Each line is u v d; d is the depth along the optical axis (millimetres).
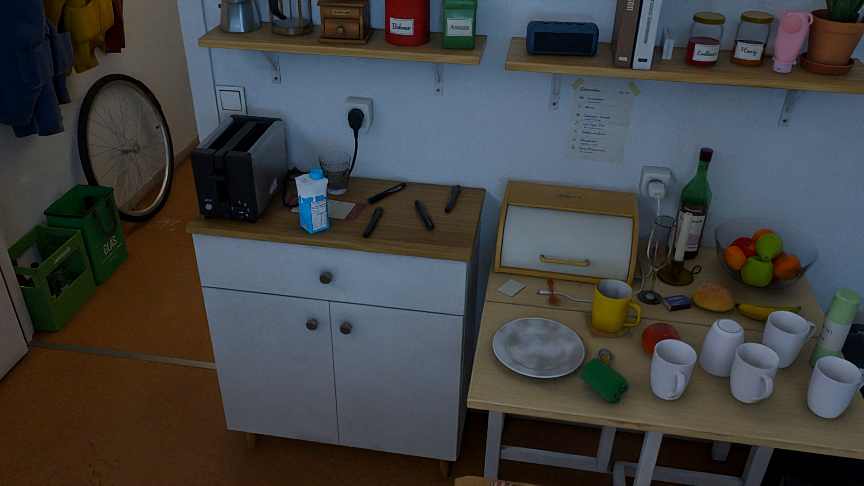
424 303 1850
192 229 1837
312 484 2217
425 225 1856
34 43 2531
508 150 1973
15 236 2835
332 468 2270
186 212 3607
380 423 2100
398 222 1867
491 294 1796
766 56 1704
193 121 4190
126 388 2557
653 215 2001
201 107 2047
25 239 2855
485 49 1841
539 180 2003
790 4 1670
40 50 2522
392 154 2038
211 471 2254
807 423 1445
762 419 1453
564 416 1469
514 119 1924
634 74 1612
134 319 2885
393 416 2076
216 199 1820
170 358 2690
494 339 1619
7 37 2490
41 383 2572
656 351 1492
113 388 2556
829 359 1457
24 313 2736
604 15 1751
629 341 1651
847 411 1474
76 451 2314
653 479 2046
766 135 1835
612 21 1755
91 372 2624
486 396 1497
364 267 1823
